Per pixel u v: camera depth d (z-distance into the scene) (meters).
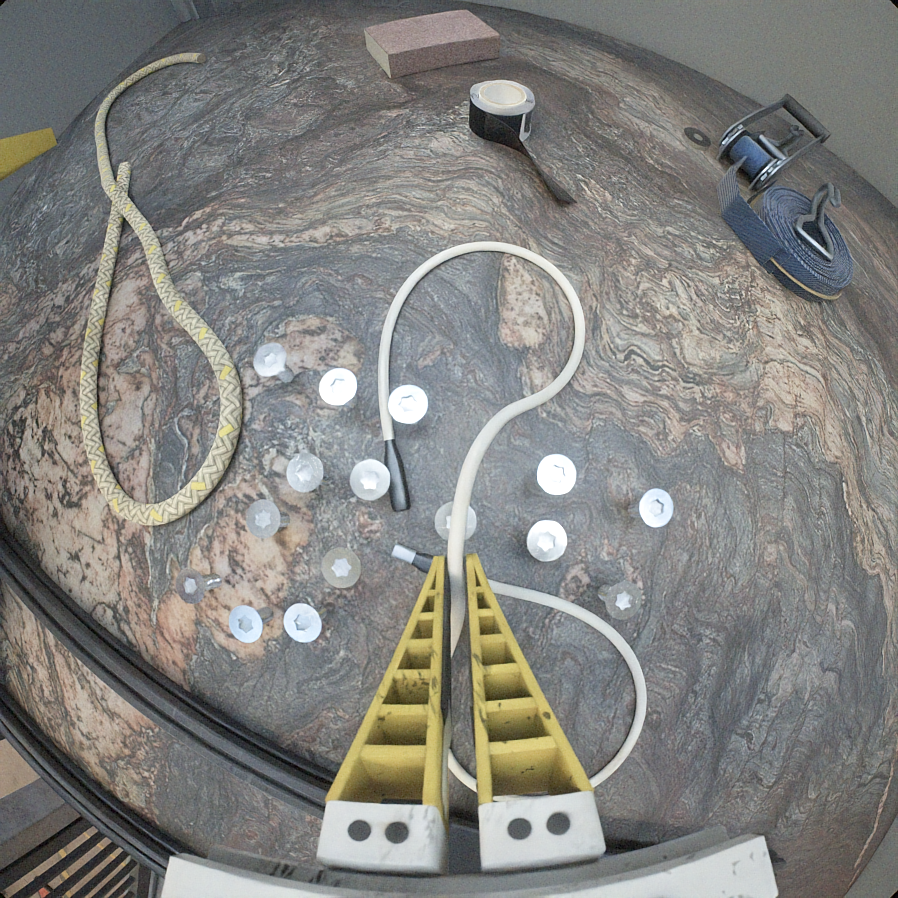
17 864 0.211
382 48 0.230
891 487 0.192
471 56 0.251
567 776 0.064
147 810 0.158
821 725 0.164
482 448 0.144
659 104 0.250
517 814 0.055
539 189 0.227
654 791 0.164
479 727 0.076
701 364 0.206
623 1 0.229
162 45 0.296
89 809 0.137
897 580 0.179
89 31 0.207
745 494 0.193
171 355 0.209
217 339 0.202
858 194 0.243
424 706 0.083
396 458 0.190
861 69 0.150
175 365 0.208
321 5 0.292
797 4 0.137
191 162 0.240
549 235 0.221
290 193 0.229
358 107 0.245
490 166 0.231
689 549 0.188
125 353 0.211
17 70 0.162
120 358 0.210
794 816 0.151
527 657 0.181
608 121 0.243
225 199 0.230
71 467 0.198
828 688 0.169
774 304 0.215
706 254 0.220
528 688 0.086
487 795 0.060
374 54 0.253
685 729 0.171
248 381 0.206
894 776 0.146
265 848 0.157
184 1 0.273
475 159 0.232
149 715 0.154
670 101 0.252
